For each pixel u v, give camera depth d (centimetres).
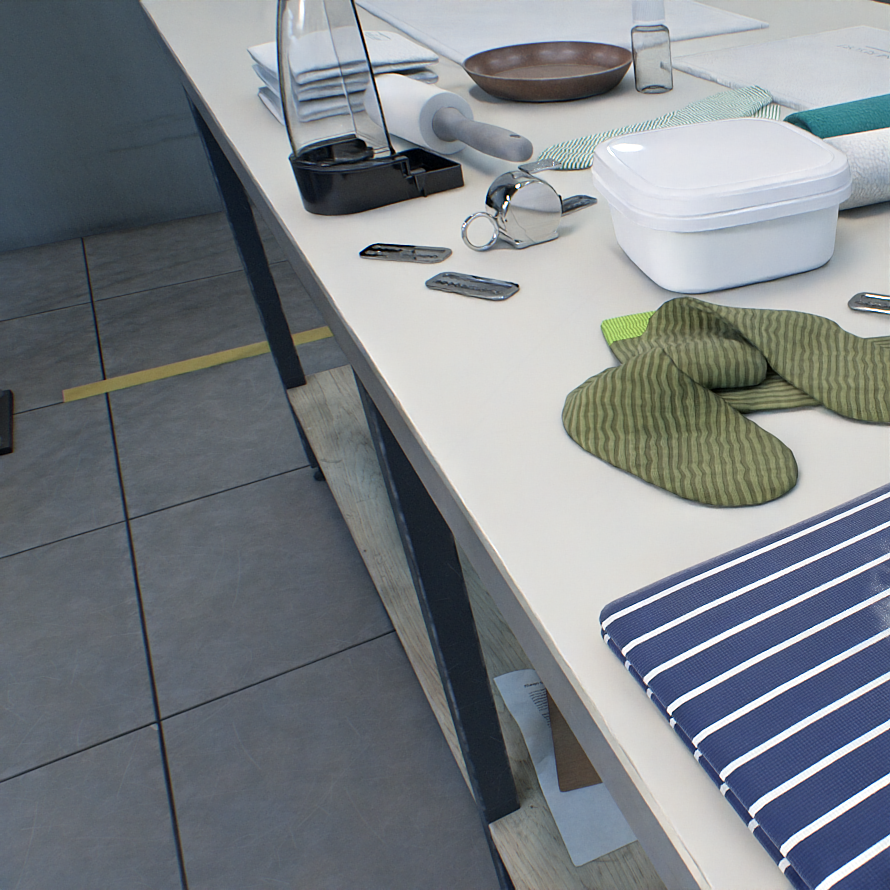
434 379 53.5
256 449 214.0
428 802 138.3
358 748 146.4
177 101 317.2
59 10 291.4
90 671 160.1
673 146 64.0
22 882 129.0
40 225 312.6
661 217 57.8
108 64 303.4
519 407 50.9
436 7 144.9
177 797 139.6
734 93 100.3
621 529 42.4
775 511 43.3
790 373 51.3
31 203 308.8
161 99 314.7
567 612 38.1
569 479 45.5
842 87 102.6
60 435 219.9
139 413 227.3
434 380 53.4
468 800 138.5
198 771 143.3
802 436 48.2
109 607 172.8
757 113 94.3
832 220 63.2
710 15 135.6
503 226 67.4
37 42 292.0
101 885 128.5
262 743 147.4
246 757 145.3
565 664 36.0
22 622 169.9
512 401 51.4
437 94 84.2
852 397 49.8
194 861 131.2
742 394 50.6
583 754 116.7
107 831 135.2
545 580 39.7
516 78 97.7
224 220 330.6
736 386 50.8
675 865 30.4
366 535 152.7
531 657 40.4
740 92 100.4
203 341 257.0
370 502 159.9
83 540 188.5
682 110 93.7
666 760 32.2
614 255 67.4
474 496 44.5
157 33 138.7
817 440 47.9
